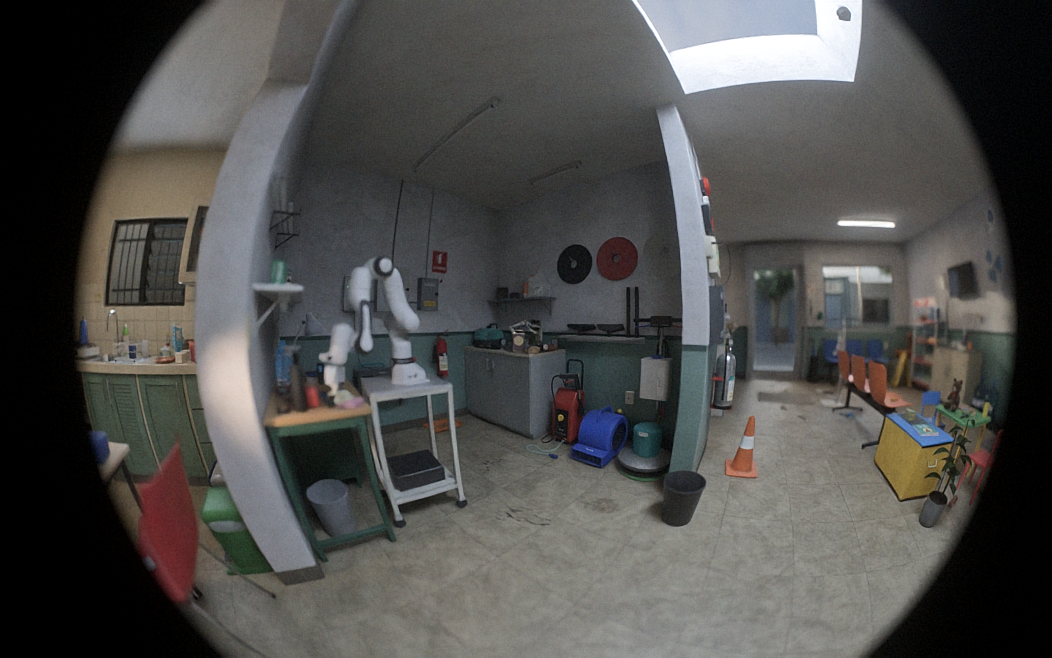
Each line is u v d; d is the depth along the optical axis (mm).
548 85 1287
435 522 1177
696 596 589
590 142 1941
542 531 1184
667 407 2136
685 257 1383
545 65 1108
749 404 2894
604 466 1908
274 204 779
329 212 1841
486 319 3352
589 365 2653
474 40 871
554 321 2931
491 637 485
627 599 668
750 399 3082
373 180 2140
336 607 401
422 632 443
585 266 2642
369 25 569
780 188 2059
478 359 2903
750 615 369
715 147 1722
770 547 699
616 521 1237
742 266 4387
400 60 899
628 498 1454
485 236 3315
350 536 776
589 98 1400
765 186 2123
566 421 2337
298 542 512
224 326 457
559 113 1579
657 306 2214
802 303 3594
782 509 934
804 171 1588
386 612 488
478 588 747
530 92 1354
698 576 702
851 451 1110
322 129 1264
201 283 373
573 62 1076
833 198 1798
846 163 1143
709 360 1456
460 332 3052
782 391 3153
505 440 2423
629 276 2379
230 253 460
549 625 563
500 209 3456
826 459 1198
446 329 2907
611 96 1359
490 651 415
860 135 736
